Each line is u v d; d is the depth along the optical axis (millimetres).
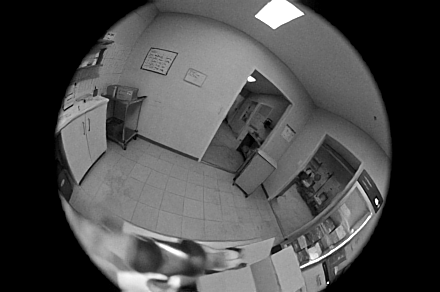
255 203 2038
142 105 1388
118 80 921
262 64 1284
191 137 1897
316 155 4575
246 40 1007
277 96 3317
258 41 1008
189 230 1010
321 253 520
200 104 1595
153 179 1286
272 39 782
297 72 1229
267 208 2078
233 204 1738
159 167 1516
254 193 2319
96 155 682
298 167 1930
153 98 1377
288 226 1829
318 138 1624
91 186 495
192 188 1579
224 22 740
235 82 1455
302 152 1942
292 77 1405
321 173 3975
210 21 714
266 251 258
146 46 762
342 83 495
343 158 2076
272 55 1168
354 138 793
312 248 630
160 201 1106
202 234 1045
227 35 939
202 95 1517
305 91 1563
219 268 101
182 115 1648
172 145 1925
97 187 572
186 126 1767
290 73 1359
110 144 1107
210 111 1685
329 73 593
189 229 1022
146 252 51
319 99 1407
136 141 1588
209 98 1561
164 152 1847
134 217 733
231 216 1498
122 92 846
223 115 1746
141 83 1163
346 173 2524
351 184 721
